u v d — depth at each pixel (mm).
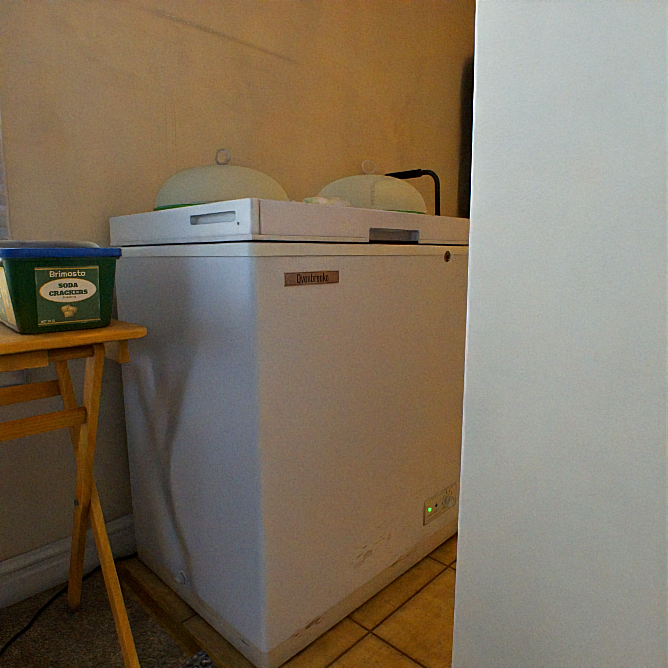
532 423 441
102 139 1149
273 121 1495
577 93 384
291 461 886
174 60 1252
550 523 440
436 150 2122
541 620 455
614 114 368
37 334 725
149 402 1098
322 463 945
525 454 449
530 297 430
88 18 1097
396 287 1054
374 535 1091
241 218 784
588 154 384
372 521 1080
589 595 422
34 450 1113
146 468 1151
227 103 1376
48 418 780
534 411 439
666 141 348
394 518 1140
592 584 419
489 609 493
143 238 1025
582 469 415
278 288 824
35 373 1099
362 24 1723
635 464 386
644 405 377
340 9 1641
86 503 919
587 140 384
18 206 1041
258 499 847
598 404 401
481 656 506
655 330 366
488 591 492
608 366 392
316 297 888
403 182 1218
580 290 400
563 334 414
